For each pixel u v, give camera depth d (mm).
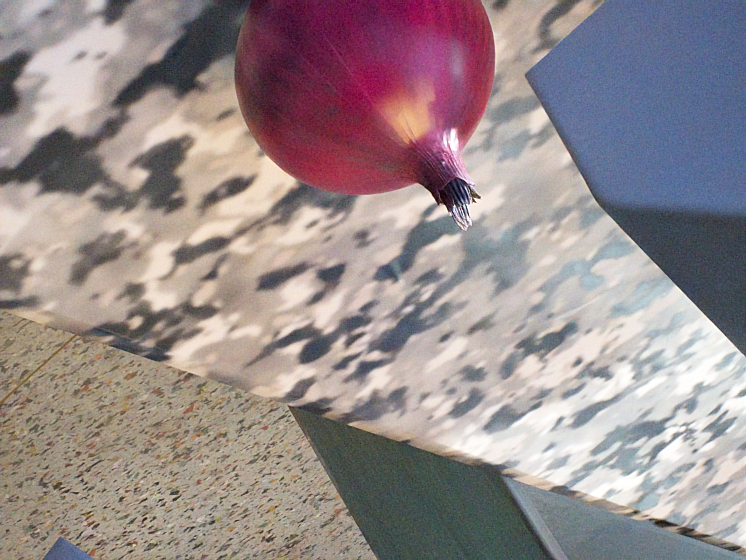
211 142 215
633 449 338
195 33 200
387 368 274
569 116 107
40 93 196
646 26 109
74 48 193
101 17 192
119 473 2341
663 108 99
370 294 256
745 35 98
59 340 2072
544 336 289
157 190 217
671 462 351
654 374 319
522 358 291
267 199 229
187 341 243
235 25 202
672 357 317
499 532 654
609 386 314
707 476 365
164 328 239
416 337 271
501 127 241
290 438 2482
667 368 319
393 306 261
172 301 235
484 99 192
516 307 278
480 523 658
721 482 371
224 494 2510
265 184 226
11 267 215
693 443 349
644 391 322
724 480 371
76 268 221
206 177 220
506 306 277
